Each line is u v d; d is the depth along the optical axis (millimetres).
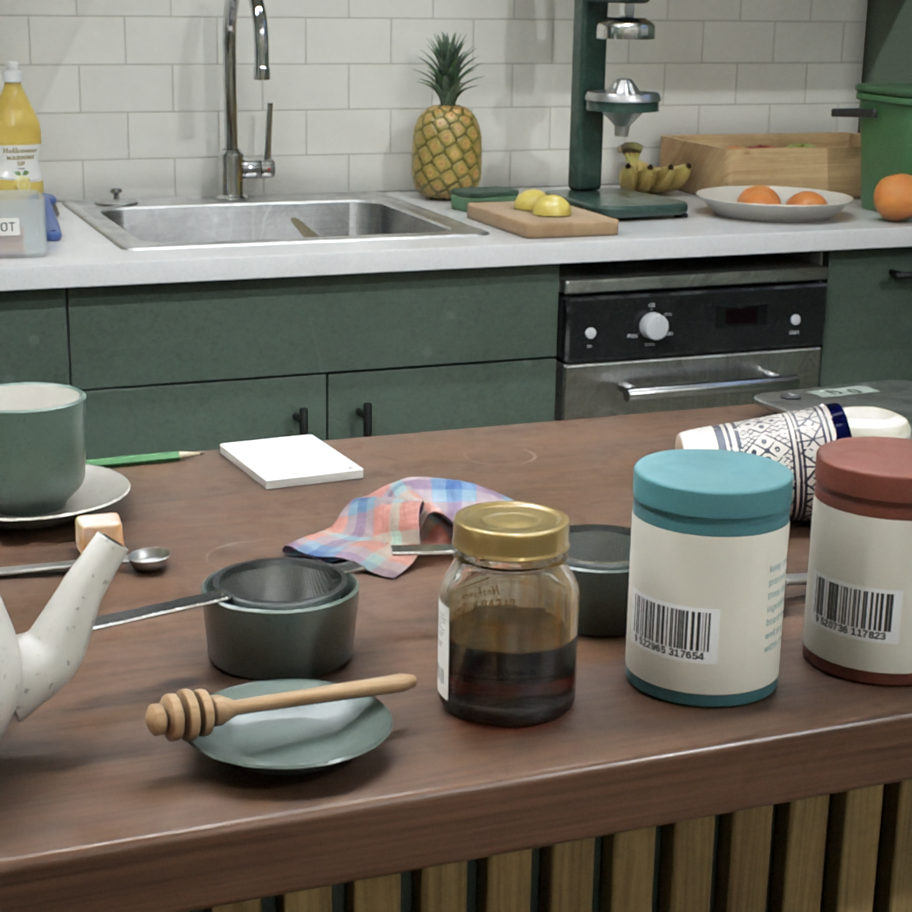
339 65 2898
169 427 2351
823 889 1103
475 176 2868
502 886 988
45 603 1006
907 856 1098
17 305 2232
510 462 1313
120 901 740
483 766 810
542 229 2484
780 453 1143
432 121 2833
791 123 3250
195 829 747
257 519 1167
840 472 895
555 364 2546
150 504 1195
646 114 3133
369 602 1017
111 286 2272
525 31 3005
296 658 898
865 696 897
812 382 2710
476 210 2647
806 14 3202
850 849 1079
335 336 2406
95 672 910
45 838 736
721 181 2917
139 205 2738
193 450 2372
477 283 2466
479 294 2472
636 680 899
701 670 873
